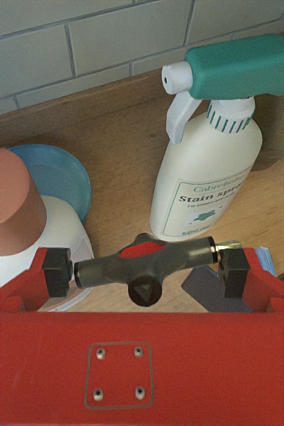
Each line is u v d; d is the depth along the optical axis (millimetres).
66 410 91
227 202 355
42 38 361
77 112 467
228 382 97
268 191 460
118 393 95
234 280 152
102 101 468
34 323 114
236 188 329
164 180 312
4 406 92
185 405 92
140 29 402
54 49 378
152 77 468
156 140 484
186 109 222
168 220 363
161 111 505
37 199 194
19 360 104
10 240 190
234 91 214
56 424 89
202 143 264
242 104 232
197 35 446
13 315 118
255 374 99
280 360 103
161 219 371
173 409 91
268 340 108
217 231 433
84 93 447
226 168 280
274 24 488
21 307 133
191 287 373
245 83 210
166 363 102
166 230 388
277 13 471
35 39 358
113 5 361
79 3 344
